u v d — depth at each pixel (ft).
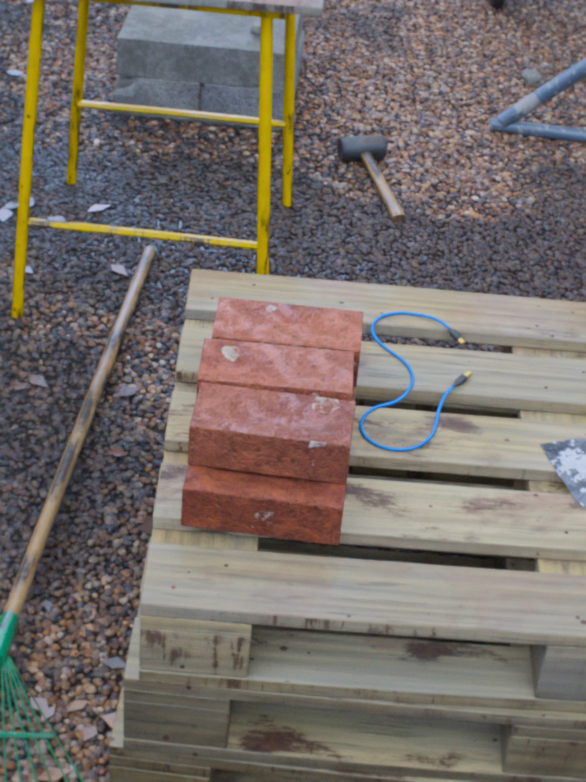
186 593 7.044
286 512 7.287
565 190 13.078
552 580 7.299
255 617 7.000
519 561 8.210
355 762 7.508
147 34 13.173
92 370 10.640
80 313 11.170
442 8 15.819
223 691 7.274
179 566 7.175
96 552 9.269
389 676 7.306
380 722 7.715
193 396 8.159
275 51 13.093
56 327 11.016
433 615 7.062
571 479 7.870
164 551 7.244
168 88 13.299
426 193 12.846
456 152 13.431
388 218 12.508
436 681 7.304
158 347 10.914
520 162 13.401
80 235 11.936
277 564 7.240
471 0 16.054
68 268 11.572
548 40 15.444
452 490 7.746
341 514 7.264
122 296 11.351
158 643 7.109
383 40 15.089
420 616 7.051
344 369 7.706
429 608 7.095
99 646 8.690
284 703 7.299
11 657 8.570
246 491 7.283
